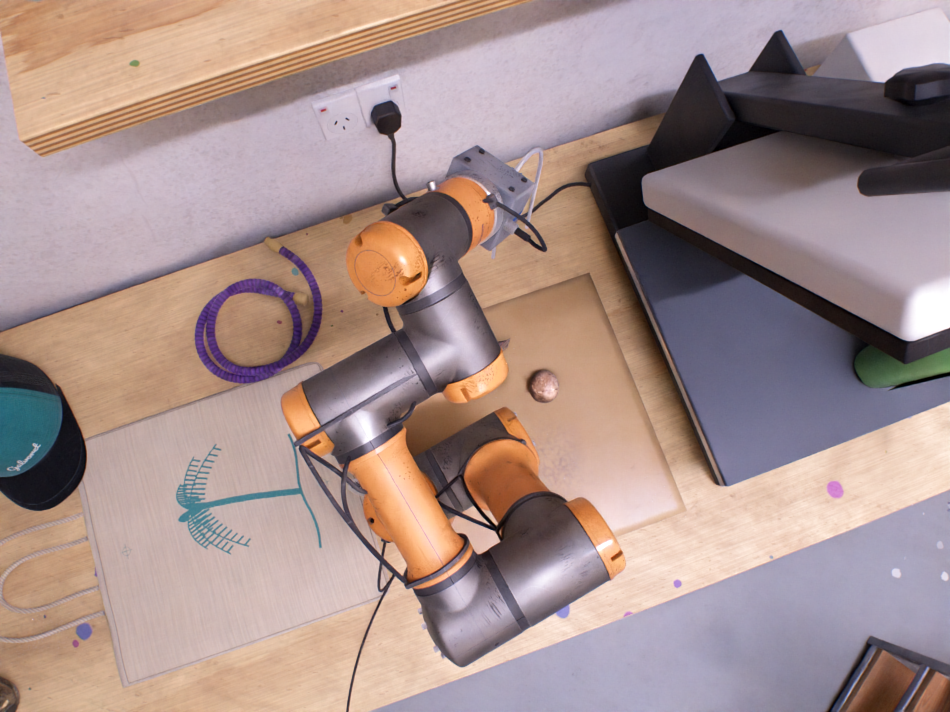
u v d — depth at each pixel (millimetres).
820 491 888
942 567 1635
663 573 869
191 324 956
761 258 522
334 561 875
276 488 899
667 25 823
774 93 669
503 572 492
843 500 885
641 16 786
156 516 893
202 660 851
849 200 507
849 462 896
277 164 830
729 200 573
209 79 364
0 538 892
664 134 876
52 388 921
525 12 709
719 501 888
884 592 1625
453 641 478
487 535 883
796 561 1646
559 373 930
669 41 861
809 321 808
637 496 891
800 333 805
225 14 371
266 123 742
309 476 902
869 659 1552
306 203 952
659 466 900
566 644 1613
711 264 826
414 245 435
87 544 889
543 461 904
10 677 852
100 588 871
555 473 900
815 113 598
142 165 736
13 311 951
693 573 868
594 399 921
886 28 819
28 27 372
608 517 886
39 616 869
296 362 940
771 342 803
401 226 439
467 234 491
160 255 948
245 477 903
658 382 925
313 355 942
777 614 1619
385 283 443
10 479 895
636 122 1015
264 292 952
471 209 497
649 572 870
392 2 370
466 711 1583
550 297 955
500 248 973
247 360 942
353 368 471
